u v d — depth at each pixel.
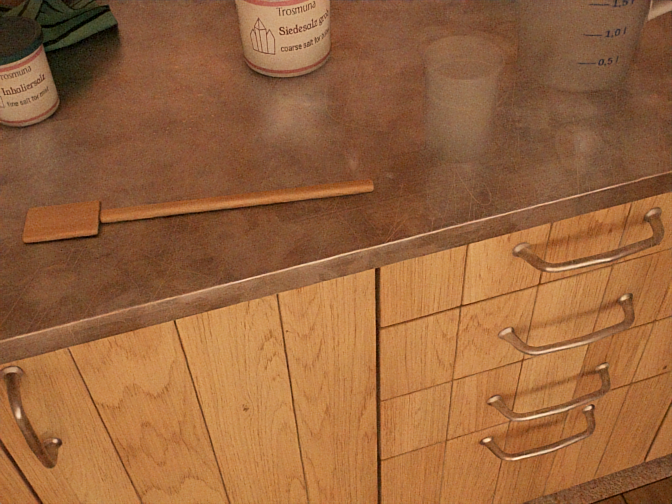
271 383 0.891
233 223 0.753
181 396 0.859
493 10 0.995
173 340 0.793
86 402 0.819
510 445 1.175
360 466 1.083
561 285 0.929
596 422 1.210
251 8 0.856
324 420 0.976
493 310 0.922
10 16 0.856
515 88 0.881
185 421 0.892
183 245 0.736
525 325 0.964
